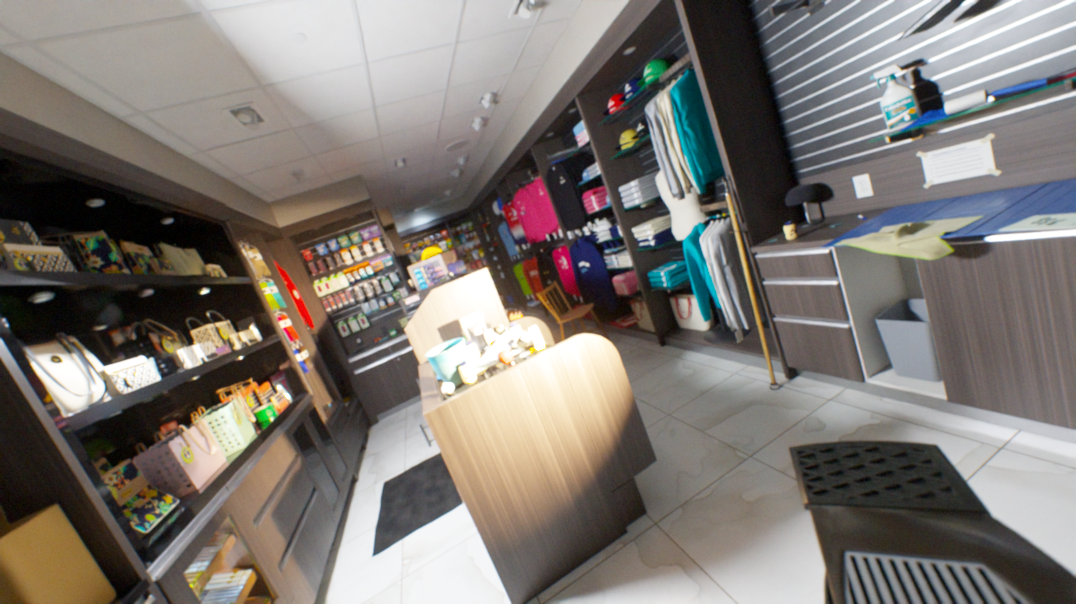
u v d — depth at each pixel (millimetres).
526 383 1530
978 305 1393
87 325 1835
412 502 2589
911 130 1673
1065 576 579
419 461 3138
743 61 2115
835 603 656
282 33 1834
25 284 1184
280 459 2166
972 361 1475
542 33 2797
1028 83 1282
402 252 6630
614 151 3261
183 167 2444
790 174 2252
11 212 1631
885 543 713
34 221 1772
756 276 2237
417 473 2949
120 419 1790
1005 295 1319
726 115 2090
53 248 1386
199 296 2565
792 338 2174
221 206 2756
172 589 1205
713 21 2043
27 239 1410
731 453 1924
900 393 1816
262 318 2912
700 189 2206
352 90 2558
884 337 1809
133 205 1993
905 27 1588
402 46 2300
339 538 2515
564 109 3364
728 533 1522
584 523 1633
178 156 2442
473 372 1546
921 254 1384
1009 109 1429
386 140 3634
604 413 1647
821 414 1946
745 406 2234
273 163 3177
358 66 2324
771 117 2192
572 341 1588
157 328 2297
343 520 2710
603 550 1665
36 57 1473
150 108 1985
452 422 1442
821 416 1933
